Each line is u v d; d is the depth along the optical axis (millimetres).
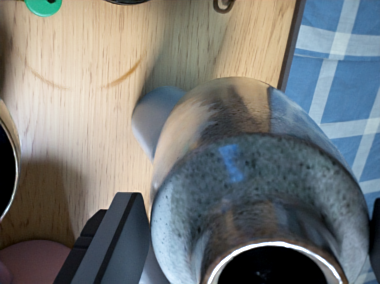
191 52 283
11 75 239
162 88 286
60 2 228
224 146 88
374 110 651
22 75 242
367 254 89
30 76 244
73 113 266
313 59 542
